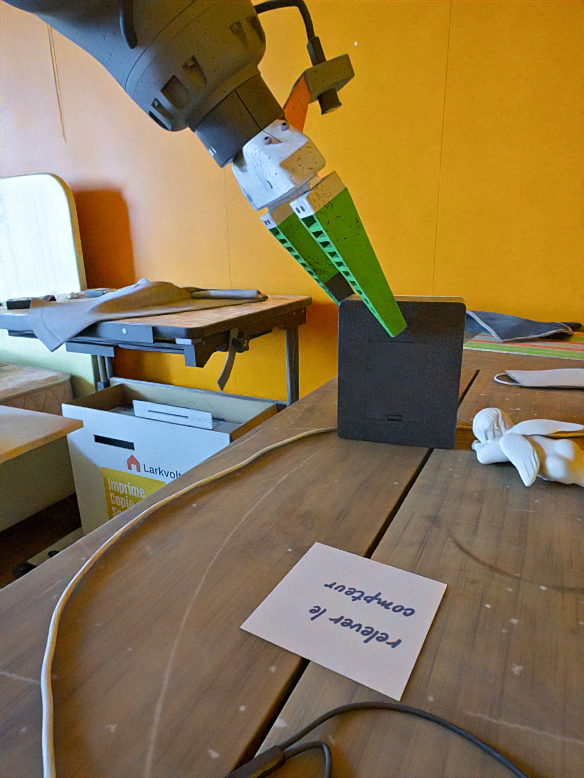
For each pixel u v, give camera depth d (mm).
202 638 221
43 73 1393
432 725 179
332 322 1206
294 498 339
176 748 174
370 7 982
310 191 316
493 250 1003
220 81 312
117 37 295
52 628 223
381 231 1093
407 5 953
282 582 255
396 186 1053
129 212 1391
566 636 218
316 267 427
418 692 193
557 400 526
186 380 1468
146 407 1080
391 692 192
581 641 215
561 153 908
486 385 583
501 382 586
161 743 175
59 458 1467
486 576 257
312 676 200
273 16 1070
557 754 169
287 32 1066
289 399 1177
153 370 1517
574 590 246
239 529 304
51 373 1485
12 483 1343
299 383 1295
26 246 1466
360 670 202
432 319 383
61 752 173
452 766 165
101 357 1432
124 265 1453
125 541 294
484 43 915
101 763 169
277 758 164
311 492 347
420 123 999
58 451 1461
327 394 563
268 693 194
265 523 310
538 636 218
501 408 505
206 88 309
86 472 1246
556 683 195
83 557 280
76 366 1508
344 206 324
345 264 343
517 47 894
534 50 885
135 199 1370
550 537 289
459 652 211
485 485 350
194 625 229
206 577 261
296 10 1046
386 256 1103
